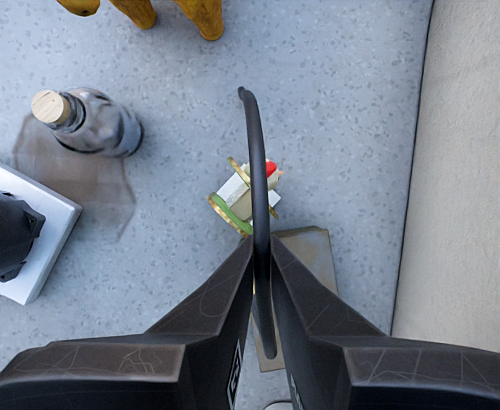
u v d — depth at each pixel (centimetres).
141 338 6.0
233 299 8.4
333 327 7.2
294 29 25.4
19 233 22.2
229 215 18.0
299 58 25.5
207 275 26.6
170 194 26.1
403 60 25.7
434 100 24.3
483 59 19.9
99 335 26.8
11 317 26.6
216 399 7.2
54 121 15.7
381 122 26.0
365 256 26.8
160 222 26.3
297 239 23.5
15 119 25.4
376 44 25.6
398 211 26.6
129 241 26.3
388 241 26.7
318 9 25.3
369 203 26.5
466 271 19.5
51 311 26.6
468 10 21.9
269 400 27.5
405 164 26.3
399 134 26.1
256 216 11.2
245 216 20.7
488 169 18.5
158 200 26.1
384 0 25.3
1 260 20.9
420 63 25.8
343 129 26.0
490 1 20.4
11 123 25.5
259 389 27.4
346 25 25.4
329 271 23.7
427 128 24.9
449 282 20.9
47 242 24.6
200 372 5.9
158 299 26.7
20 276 24.8
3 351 26.8
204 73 25.5
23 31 25.0
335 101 25.8
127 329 26.8
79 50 25.2
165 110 25.6
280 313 10.2
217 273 9.6
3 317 26.6
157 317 26.8
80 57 25.2
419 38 25.6
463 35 21.9
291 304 8.4
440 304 21.6
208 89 25.6
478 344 18.3
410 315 25.0
